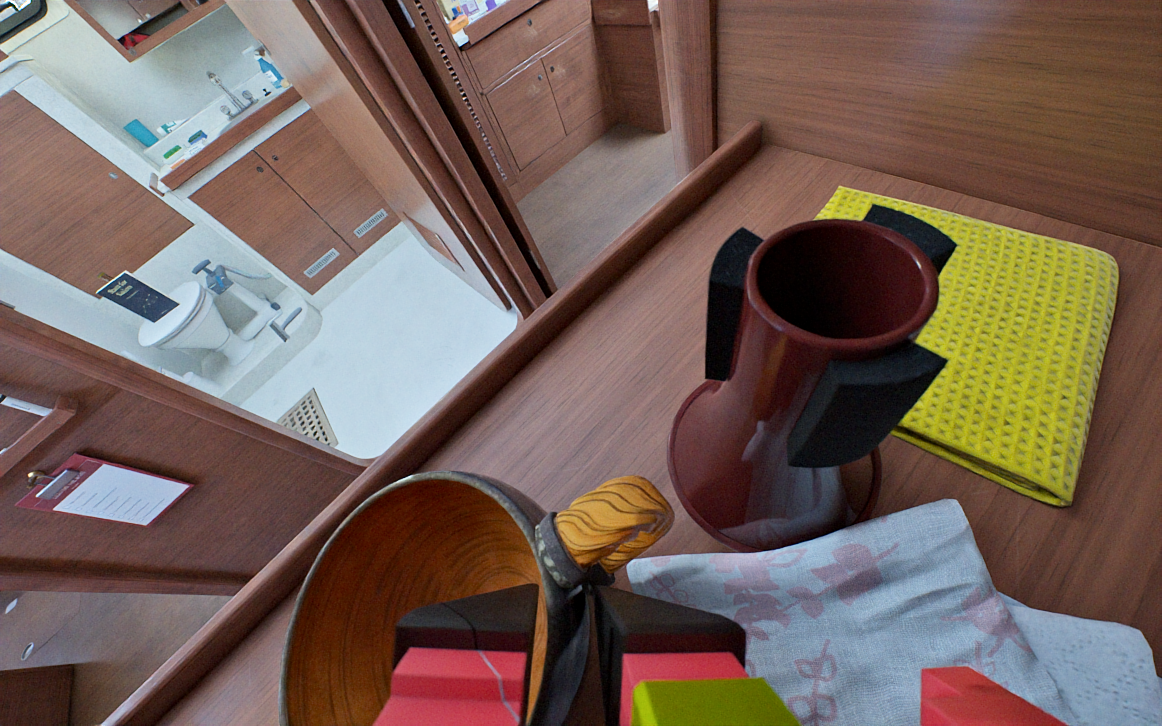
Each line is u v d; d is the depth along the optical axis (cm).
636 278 27.6
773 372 8.0
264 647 21.3
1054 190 20.0
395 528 16.0
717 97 31.6
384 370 164.8
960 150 22.0
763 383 8.5
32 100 120.9
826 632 13.3
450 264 168.9
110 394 74.3
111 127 144.4
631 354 24.4
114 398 75.1
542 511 13.4
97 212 145.7
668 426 21.3
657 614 8.5
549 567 11.0
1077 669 10.6
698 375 22.4
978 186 22.6
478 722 5.6
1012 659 11.0
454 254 143.4
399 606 16.4
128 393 76.4
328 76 87.4
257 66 169.0
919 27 19.4
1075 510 14.2
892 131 24.0
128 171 145.8
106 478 80.0
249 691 20.2
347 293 206.2
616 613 8.6
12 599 164.1
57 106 125.2
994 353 17.1
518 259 123.2
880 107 23.5
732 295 8.1
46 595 158.4
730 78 29.5
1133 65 15.1
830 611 13.2
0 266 133.3
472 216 109.1
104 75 146.7
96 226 147.5
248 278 195.6
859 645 12.9
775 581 13.2
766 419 9.5
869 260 8.0
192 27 151.4
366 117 90.5
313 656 12.8
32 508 73.4
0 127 119.2
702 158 36.4
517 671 6.4
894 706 12.0
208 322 163.9
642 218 27.4
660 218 27.5
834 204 23.9
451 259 152.5
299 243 180.7
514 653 6.9
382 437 145.8
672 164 181.6
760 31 25.3
